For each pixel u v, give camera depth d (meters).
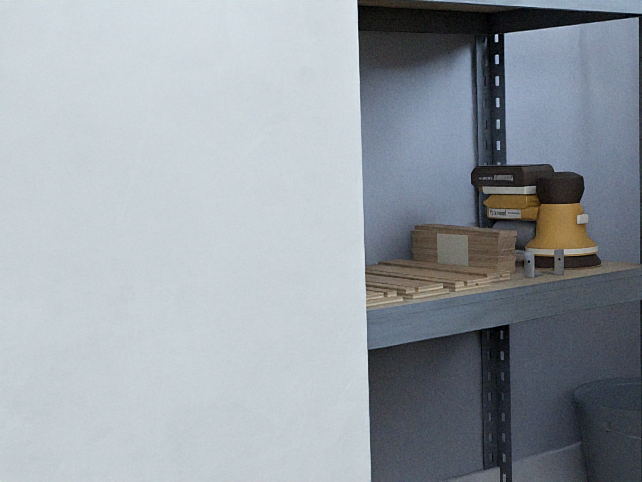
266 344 0.740
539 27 1.883
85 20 0.649
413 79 1.897
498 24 1.955
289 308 0.750
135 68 0.671
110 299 0.669
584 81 2.165
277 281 0.743
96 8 0.653
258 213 0.731
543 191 1.751
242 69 0.717
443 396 1.983
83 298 0.659
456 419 2.006
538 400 2.137
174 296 0.696
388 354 1.899
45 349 0.646
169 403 0.698
